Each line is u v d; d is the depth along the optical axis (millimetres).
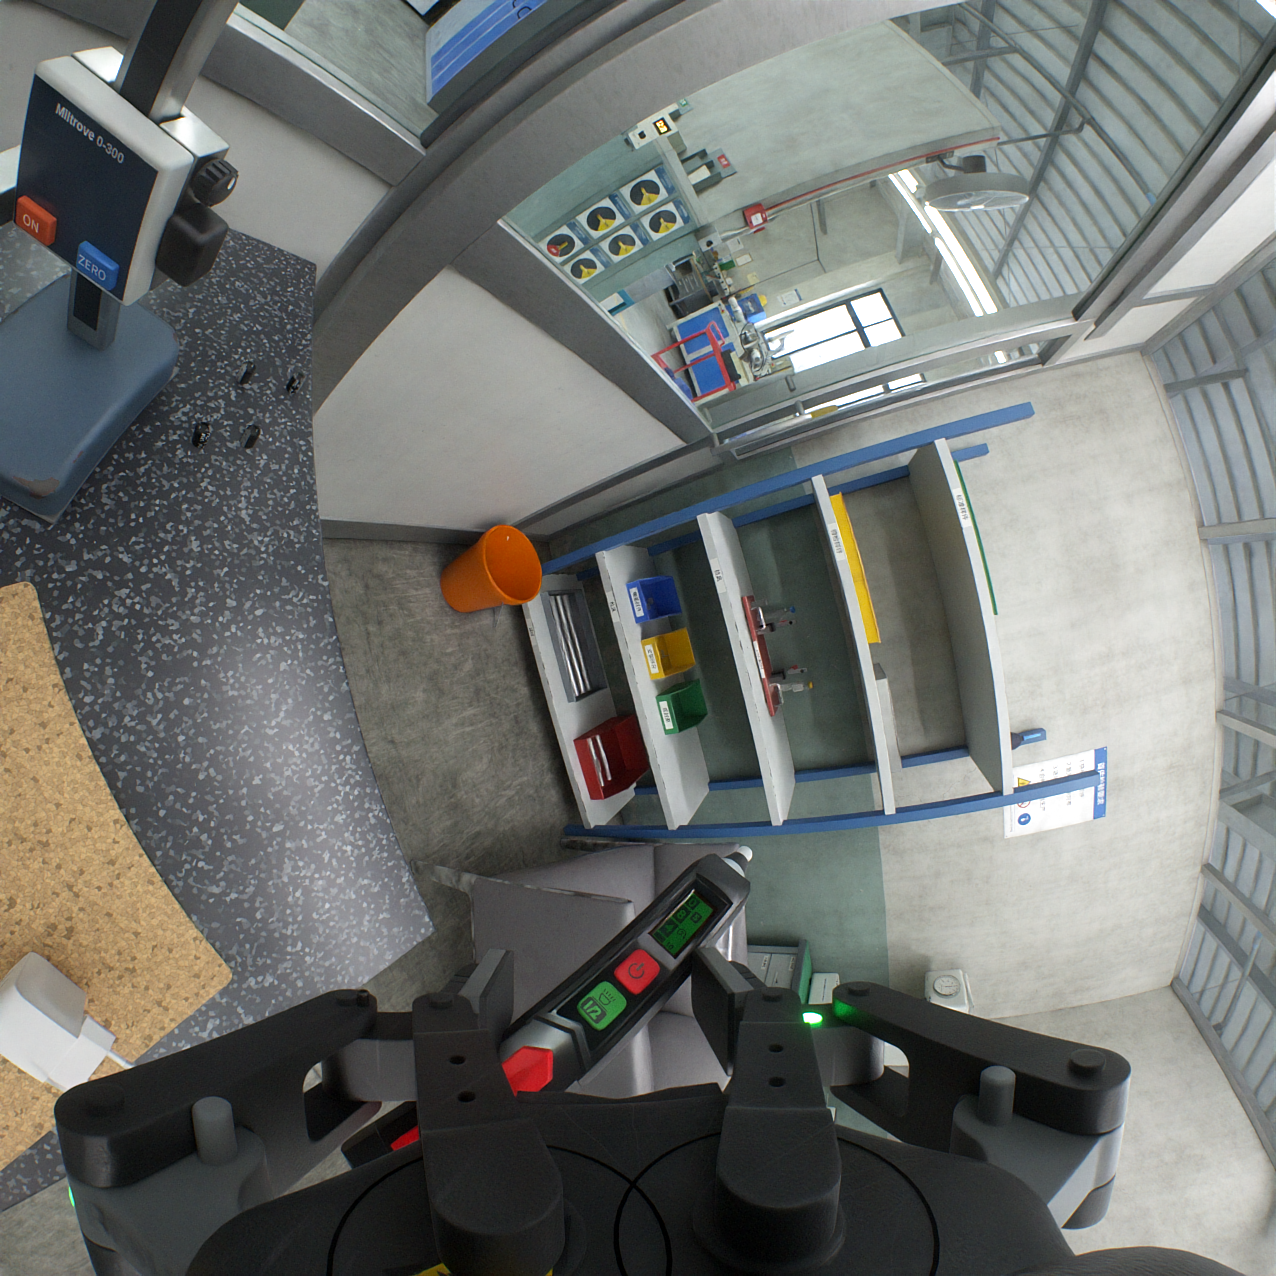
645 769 1726
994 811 1191
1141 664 908
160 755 140
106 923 90
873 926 1425
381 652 1071
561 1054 76
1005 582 1122
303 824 201
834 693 1430
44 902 68
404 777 1040
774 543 1465
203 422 169
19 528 85
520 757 1454
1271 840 1068
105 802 108
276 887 174
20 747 78
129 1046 72
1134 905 903
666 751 1391
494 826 1266
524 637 1628
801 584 1440
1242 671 1720
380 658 1064
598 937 645
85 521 117
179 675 158
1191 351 1506
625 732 1769
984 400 1063
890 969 1397
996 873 1189
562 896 711
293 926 173
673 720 1388
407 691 1119
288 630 221
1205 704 781
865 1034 58
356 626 1016
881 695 1073
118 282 70
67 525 108
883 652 1338
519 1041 77
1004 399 1030
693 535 1551
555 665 1543
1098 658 987
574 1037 80
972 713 1096
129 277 71
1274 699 1321
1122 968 900
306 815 204
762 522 1474
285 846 187
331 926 193
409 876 252
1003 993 1158
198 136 52
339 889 206
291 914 175
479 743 1309
